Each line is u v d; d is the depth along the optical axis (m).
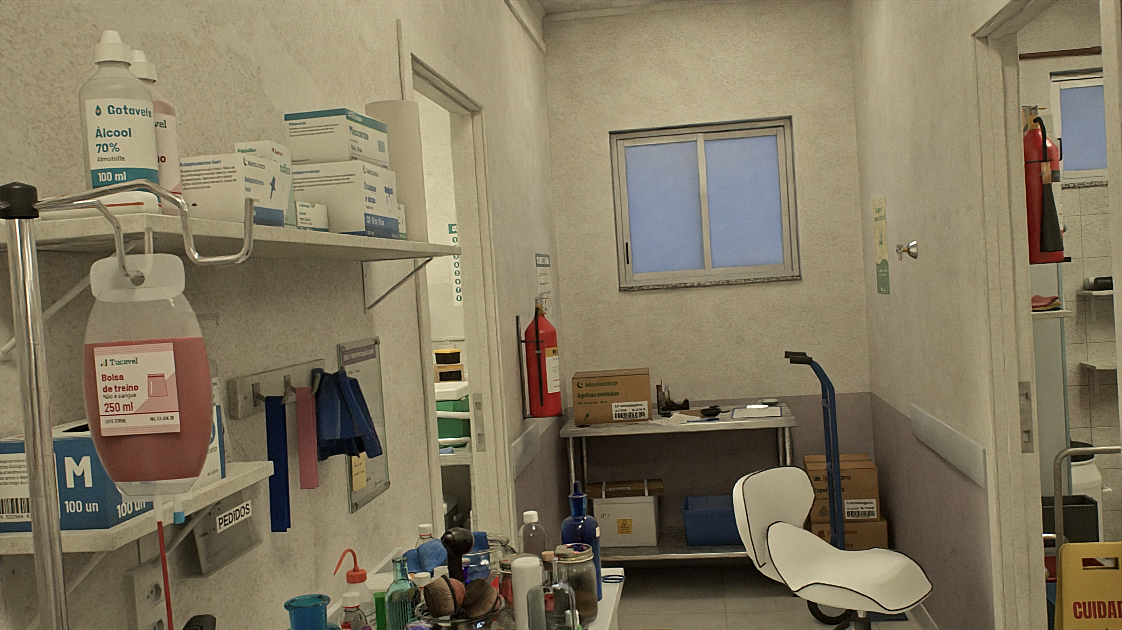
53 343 1.106
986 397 2.897
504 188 3.820
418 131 2.104
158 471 0.806
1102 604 2.945
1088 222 4.818
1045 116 4.821
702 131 5.103
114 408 0.803
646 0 4.944
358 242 1.516
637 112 5.065
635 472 5.147
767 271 5.135
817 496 4.578
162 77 1.372
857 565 3.041
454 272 5.217
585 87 5.092
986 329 2.861
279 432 1.548
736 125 5.080
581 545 1.872
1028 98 4.829
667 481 5.128
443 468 5.273
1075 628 2.950
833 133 4.950
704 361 5.078
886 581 2.939
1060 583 3.003
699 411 4.886
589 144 5.102
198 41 1.480
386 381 2.257
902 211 3.965
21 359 0.669
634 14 5.045
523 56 4.469
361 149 1.680
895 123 3.993
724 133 5.132
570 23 5.088
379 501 2.158
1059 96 4.890
